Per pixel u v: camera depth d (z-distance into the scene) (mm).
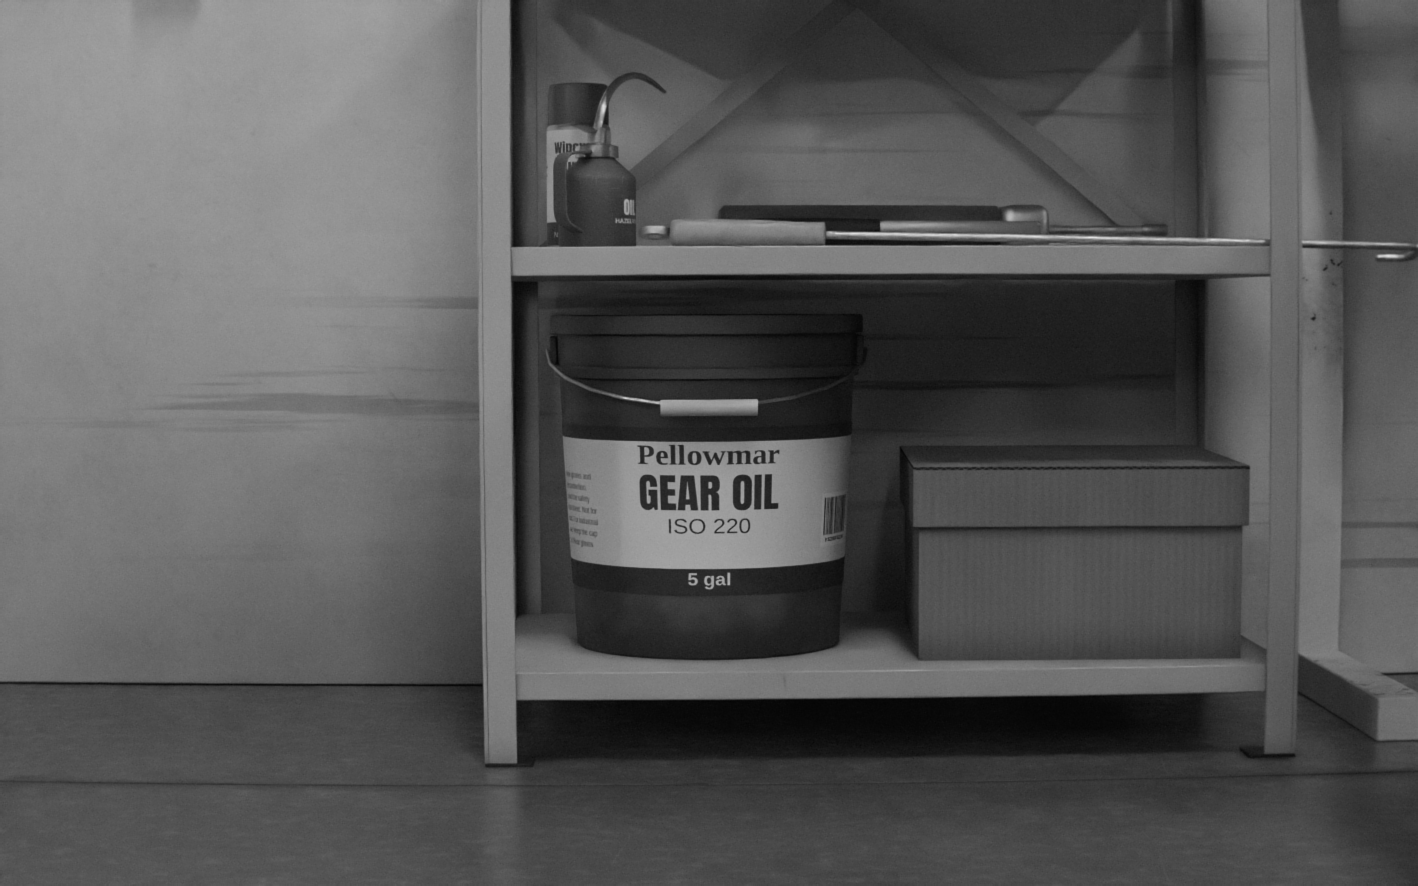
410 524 2819
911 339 2811
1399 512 2828
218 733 2502
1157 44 2792
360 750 2410
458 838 2005
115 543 2817
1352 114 2799
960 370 2813
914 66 2791
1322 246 2342
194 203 2793
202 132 2788
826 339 2415
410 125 2790
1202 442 2743
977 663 2361
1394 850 1911
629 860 1924
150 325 2802
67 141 2787
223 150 2790
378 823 2063
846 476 2483
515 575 2738
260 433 2811
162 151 2789
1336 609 2734
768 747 2425
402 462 2814
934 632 2382
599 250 2297
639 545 2400
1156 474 2358
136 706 2670
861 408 2815
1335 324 2714
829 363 2422
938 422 2817
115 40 2781
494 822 2069
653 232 2359
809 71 2791
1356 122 2800
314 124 2789
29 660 2825
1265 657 2374
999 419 2817
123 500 2814
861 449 2818
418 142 2792
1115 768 2291
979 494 2366
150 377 2805
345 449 2813
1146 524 2361
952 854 1936
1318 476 2724
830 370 2417
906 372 2813
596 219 2387
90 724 2549
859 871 1880
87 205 2792
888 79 2792
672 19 2786
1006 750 2395
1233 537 2364
